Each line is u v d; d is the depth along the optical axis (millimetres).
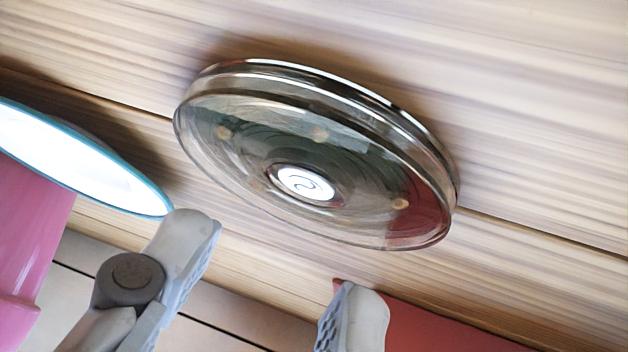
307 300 430
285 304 502
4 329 306
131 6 130
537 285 193
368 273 273
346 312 107
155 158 237
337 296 115
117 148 246
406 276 250
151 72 159
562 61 91
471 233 174
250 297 558
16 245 315
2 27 173
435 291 254
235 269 432
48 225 339
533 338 260
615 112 98
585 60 89
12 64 200
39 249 333
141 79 166
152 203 263
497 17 88
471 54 99
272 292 466
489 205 151
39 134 261
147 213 289
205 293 588
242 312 573
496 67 99
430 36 98
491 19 89
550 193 132
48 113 239
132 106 196
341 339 100
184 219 109
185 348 558
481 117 115
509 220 155
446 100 114
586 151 111
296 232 257
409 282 258
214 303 581
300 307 481
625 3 77
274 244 298
